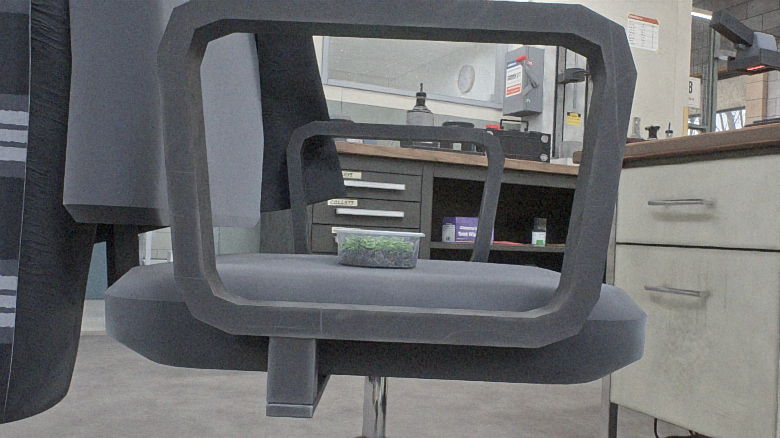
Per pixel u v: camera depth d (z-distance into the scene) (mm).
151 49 551
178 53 476
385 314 472
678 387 1260
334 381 2296
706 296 1212
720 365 1179
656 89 4446
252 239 3296
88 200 532
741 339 1143
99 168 532
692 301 1239
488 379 550
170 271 555
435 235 3663
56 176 595
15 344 607
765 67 1484
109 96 534
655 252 1326
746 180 1148
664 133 4479
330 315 472
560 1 4100
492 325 472
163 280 538
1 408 525
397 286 537
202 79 677
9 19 531
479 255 1042
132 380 2184
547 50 3659
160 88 475
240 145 846
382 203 2807
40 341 621
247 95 893
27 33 530
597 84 496
